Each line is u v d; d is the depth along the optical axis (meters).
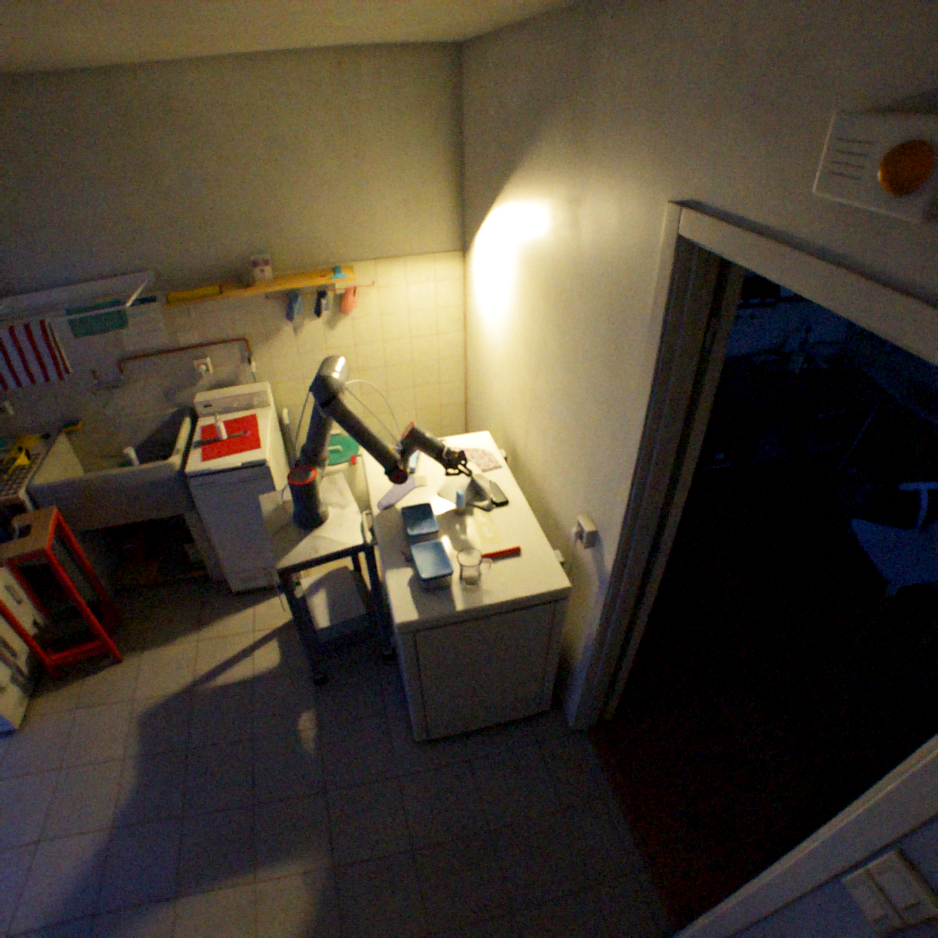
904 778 0.698
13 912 1.673
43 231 2.151
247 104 2.095
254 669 2.534
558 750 2.204
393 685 2.474
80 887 1.736
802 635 2.595
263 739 2.247
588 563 1.850
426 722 2.146
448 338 3.017
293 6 1.134
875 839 0.757
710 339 1.205
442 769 2.151
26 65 1.656
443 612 1.746
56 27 1.114
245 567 2.796
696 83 0.893
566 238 1.574
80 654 2.412
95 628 2.361
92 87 1.898
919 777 0.674
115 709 2.327
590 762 2.154
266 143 2.211
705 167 0.930
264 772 2.127
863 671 2.399
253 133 2.172
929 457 2.979
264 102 2.108
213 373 2.785
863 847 0.782
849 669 2.415
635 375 1.345
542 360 1.957
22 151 1.954
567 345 1.720
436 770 2.147
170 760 2.147
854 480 3.176
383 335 2.912
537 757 2.183
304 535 2.109
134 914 1.678
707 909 1.683
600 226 1.364
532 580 1.845
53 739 2.189
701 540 3.174
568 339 1.704
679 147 0.986
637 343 1.307
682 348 1.193
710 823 1.918
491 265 2.343
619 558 1.607
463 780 2.112
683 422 1.356
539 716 2.335
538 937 1.647
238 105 2.087
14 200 2.047
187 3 0.998
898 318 0.621
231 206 2.333
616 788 2.060
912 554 2.421
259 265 2.473
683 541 3.175
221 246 2.427
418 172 2.457
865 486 3.108
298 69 2.064
